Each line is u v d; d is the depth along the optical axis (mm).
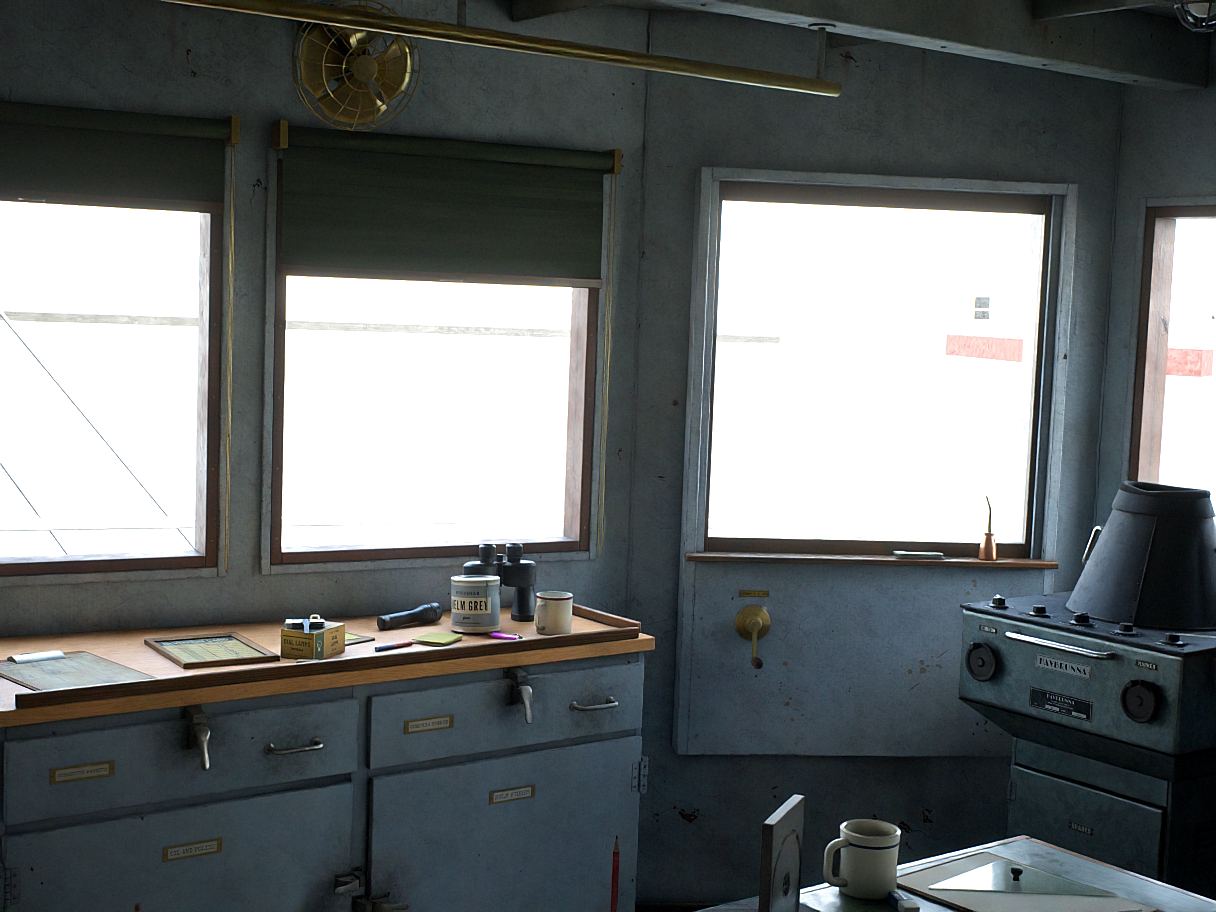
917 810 4440
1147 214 4255
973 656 3931
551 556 4174
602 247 4156
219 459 3752
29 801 3007
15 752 2983
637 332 4233
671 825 4371
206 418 3737
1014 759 4014
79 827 3067
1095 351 4372
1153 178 4246
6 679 3195
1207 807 3756
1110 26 3870
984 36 3622
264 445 3797
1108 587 3844
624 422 4246
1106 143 4322
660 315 4240
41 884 3035
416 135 3906
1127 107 4301
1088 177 4325
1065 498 4401
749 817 4392
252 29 3700
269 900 3313
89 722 3078
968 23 3589
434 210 3915
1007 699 3880
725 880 4402
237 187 3718
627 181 4182
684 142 4205
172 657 3394
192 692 3171
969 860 2455
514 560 3944
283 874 3326
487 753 3612
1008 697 3877
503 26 3982
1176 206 4189
